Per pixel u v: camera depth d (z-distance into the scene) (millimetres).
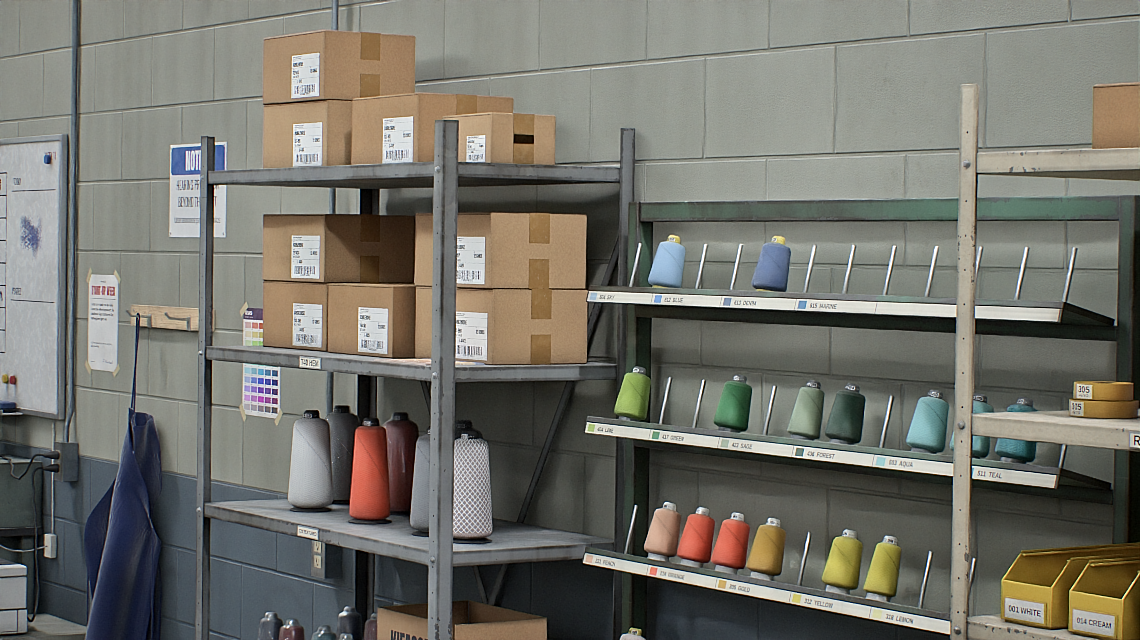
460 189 5925
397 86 5798
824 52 4824
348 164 5735
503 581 5772
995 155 3754
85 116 7747
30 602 8025
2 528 7952
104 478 7631
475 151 5236
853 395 4572
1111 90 3760
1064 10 4296
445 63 5980
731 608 5067
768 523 4781
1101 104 3777
